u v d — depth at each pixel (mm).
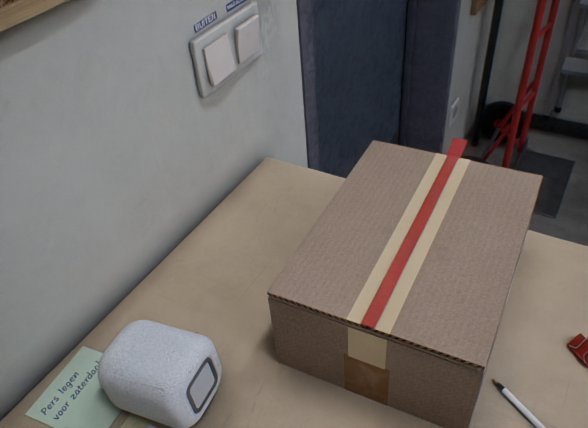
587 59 2270
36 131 570
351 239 623
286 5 908
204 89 773
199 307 730
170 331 593
